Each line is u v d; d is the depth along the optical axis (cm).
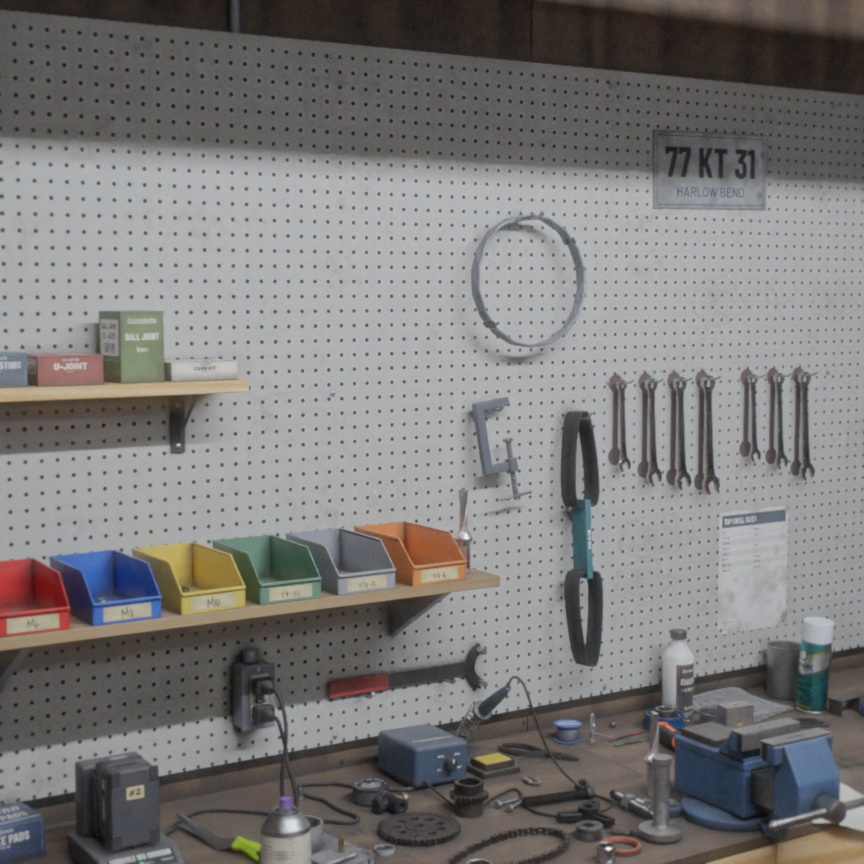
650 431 293.5
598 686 295.0
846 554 330.2
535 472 282.5
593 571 282.9
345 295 257.6
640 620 299.5
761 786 233.4
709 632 309.9
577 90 280.6
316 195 253.1
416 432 267.6
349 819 241.4
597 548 292.1
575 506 281.8
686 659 294.9
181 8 240.3
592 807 240.0
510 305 276.4
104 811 216.5
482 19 271.1
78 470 234.7
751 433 308.4
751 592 315.4
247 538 246.9
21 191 226.4
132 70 234.1
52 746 236.0
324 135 253.0
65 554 234.6
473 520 275.8
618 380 289.6
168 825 238.7
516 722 288.1
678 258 297.2
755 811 235.8
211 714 250.4
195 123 240.4
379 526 260.4
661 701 307.7
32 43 225.5
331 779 261.1
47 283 229.6
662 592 302.1
